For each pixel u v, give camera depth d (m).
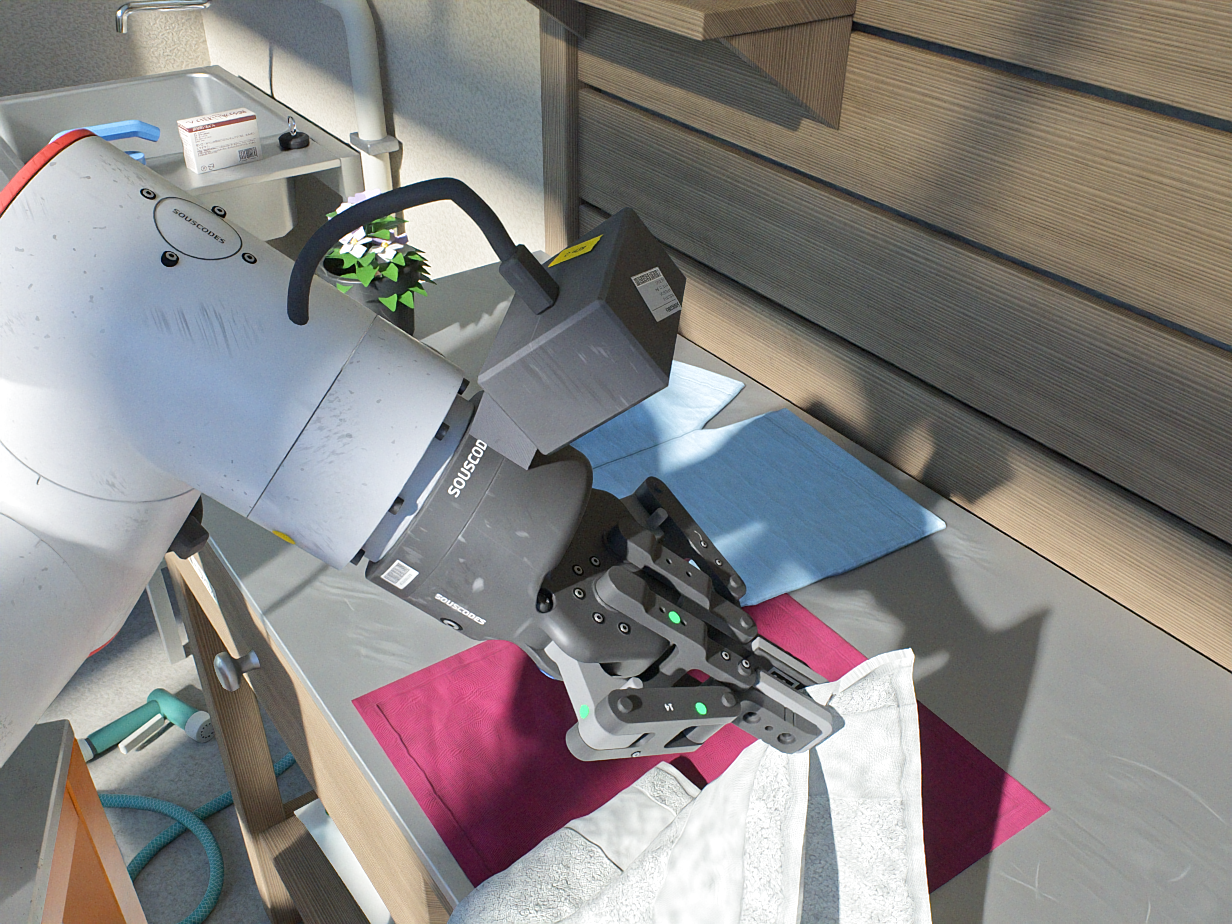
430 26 1.349
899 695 0.413
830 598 0.730
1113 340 0.687
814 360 0.919
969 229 0.748
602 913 0.466
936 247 0.776
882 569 0.755
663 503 0.429
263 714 1.696
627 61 0.993
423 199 0.300
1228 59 0.578
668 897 0.451
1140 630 0.707
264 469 0.328
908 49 0.742
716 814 0.443
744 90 0.882
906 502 0.812
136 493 0.352
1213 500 0.667
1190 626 0.708
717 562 0.423
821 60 0.771
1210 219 0.613
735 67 0.882
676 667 0.383
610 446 0.870
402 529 0.346
